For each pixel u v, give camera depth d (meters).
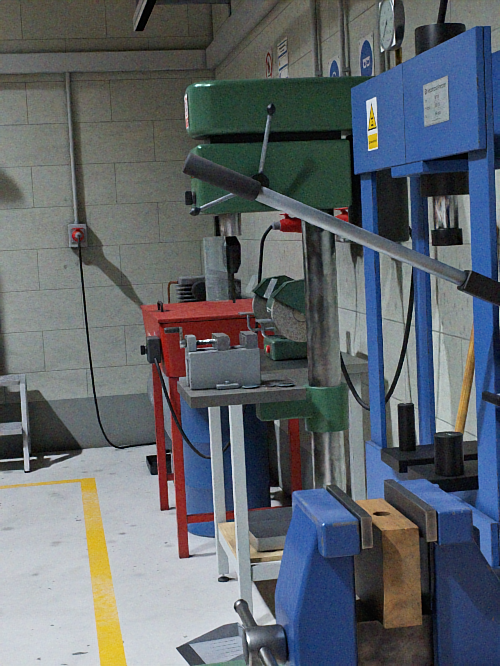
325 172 2.903
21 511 5.393
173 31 6.775
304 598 0.964
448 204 1.993
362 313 3.880
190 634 3.641
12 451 6.812
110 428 6.908
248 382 2.947
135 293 6.867
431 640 1.006
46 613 3.914
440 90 1.795
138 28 6.338
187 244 6.899
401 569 0.967
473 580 0.989
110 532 4.933
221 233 2.940
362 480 3.680
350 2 3.772
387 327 3.595
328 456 3.012
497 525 1.708
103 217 6.793
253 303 4.020
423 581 1.016
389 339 3.582
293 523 1.034
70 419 6.859
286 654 0.995
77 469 6.295
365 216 2.322
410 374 3.390
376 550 0.981
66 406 6.848
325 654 0.972
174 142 6.832
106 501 5.508
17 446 6.815
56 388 6.829
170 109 6.811
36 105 6.668
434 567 0.984
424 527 0.964
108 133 6.757
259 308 4.025
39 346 6.790
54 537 4.897
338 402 2.990
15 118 6.652
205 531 4.778
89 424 6.882
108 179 6.780
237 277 6.508
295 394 2.861
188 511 4.854
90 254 6.798
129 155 6.790
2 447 6.799
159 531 4.909
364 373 3.906
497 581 0.993
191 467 4.794
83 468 6.314
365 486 3.685
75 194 6.719
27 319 6.763
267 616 3.773
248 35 5.659
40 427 6.830
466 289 1.608
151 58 6.706
